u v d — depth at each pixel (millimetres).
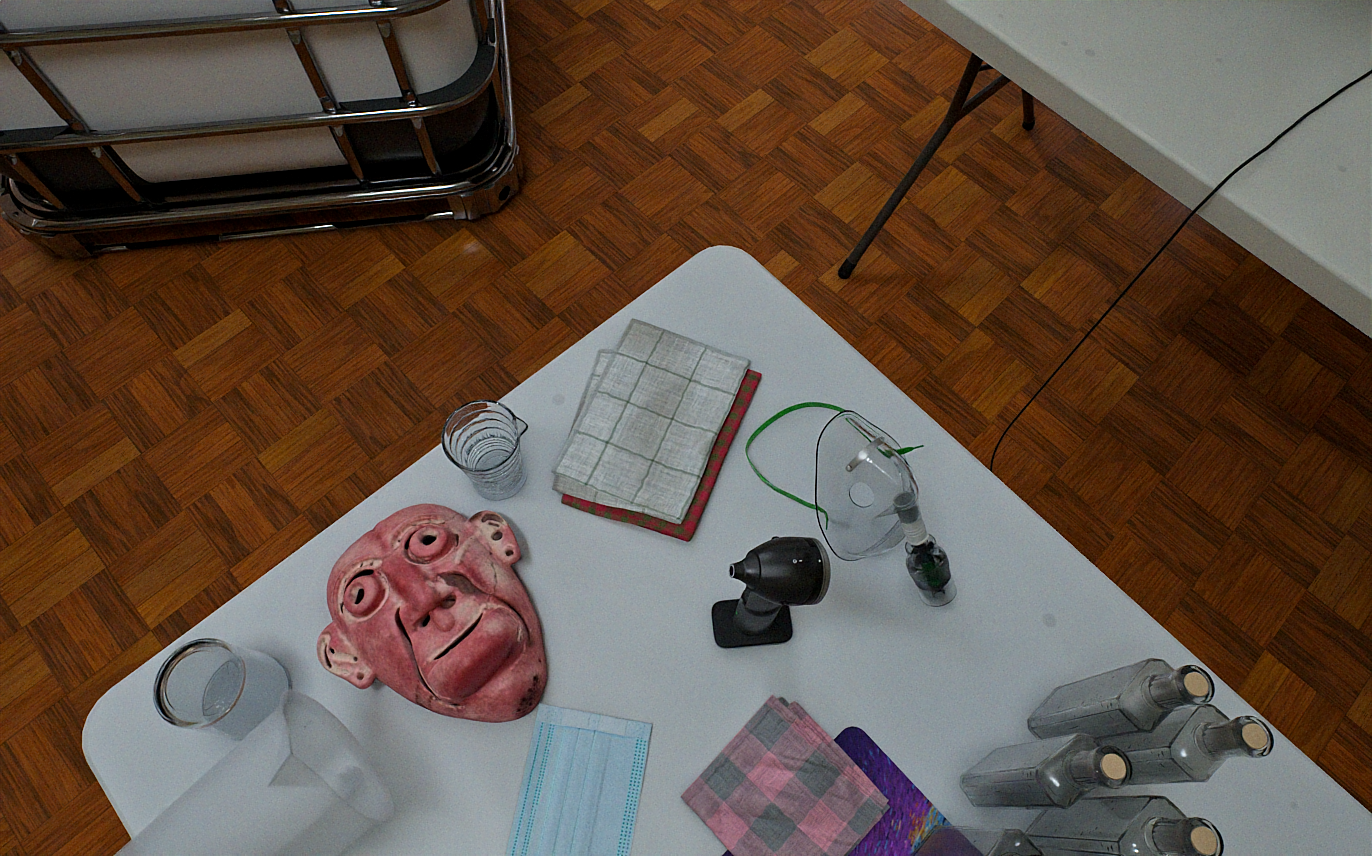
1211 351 1735
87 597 1452
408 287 1739
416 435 1600
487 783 683
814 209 1856
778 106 1982
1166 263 1826
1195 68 1055
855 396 843
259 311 1704
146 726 693
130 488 1537
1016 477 1602
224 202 1685
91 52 1349
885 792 688
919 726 713
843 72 2036
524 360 1675
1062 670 736
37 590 1454
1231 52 1069
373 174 1737
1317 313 1783
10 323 1675
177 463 1561
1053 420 1656
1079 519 1570
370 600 682
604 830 671
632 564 764
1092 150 1957
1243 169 987
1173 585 1522
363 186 1695
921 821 680
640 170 1887
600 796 681
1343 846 683
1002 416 1656
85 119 1463
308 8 1335
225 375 1641
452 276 1753
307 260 1760
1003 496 803
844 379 851
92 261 1742
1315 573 1539
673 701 715
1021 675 733
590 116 1951
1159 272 1815
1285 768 707
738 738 702
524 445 810
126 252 1754
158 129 1472
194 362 1651
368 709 704
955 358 1708
